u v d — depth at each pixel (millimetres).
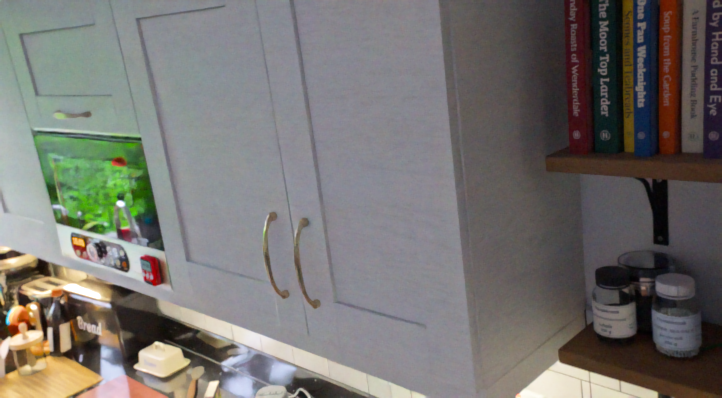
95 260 1925
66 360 2551
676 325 1056
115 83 1620
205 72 1377
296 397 2088
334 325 1296
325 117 1172
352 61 1093
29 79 1930
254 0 1205
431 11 955
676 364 1063
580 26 989
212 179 1466
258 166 1328
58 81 1833
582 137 1029
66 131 1877
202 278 1591
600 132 1023
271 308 1428
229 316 1596
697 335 1063
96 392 2292
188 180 1533
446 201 1027
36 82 1924
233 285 1507
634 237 1235
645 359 1085
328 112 1163
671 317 1056
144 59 1506
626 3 967
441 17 951
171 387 2253
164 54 1460
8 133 2159
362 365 1306
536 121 1147
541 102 1153
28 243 2283
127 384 2313
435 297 1095
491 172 1066
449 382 1125
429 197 1048
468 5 985
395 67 1036
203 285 1596
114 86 1627
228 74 1327
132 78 1561
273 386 2080
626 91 996
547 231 1206
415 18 977
